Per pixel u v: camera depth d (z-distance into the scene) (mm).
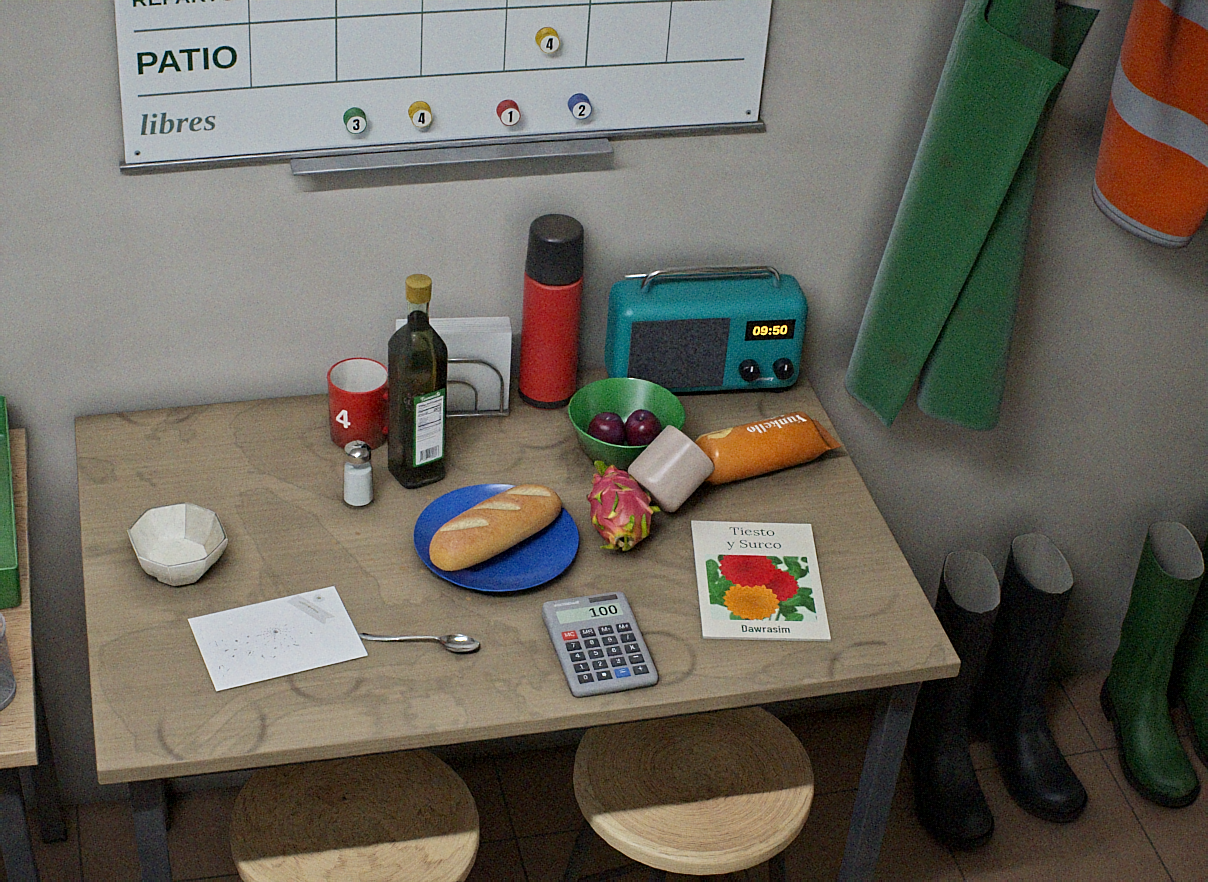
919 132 2623
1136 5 2505
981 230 2575
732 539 2448
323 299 2562
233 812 2428
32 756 2114
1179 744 3193
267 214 2465
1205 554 3185
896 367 2742
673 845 2433
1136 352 2964
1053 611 3039
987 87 2469
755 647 2302
